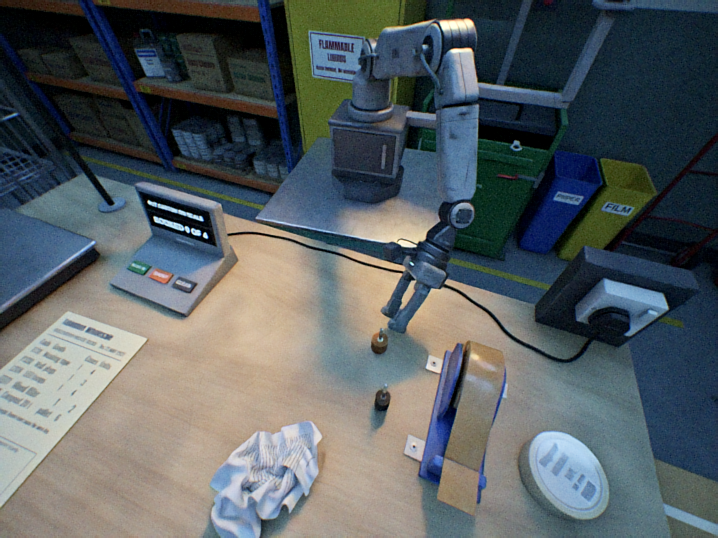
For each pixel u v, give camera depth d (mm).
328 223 840
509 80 1672
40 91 2534
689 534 754
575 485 417
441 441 475
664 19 1317
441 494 387
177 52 2071
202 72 1884
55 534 405
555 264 1923
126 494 435
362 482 448
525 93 696
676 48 1362
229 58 1781
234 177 2343
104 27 1830
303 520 418
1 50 595
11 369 552
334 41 1467
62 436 481
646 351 1528
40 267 653
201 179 2522
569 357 584
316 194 931
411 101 1891
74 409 508
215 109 2568
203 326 620
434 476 444
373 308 655
